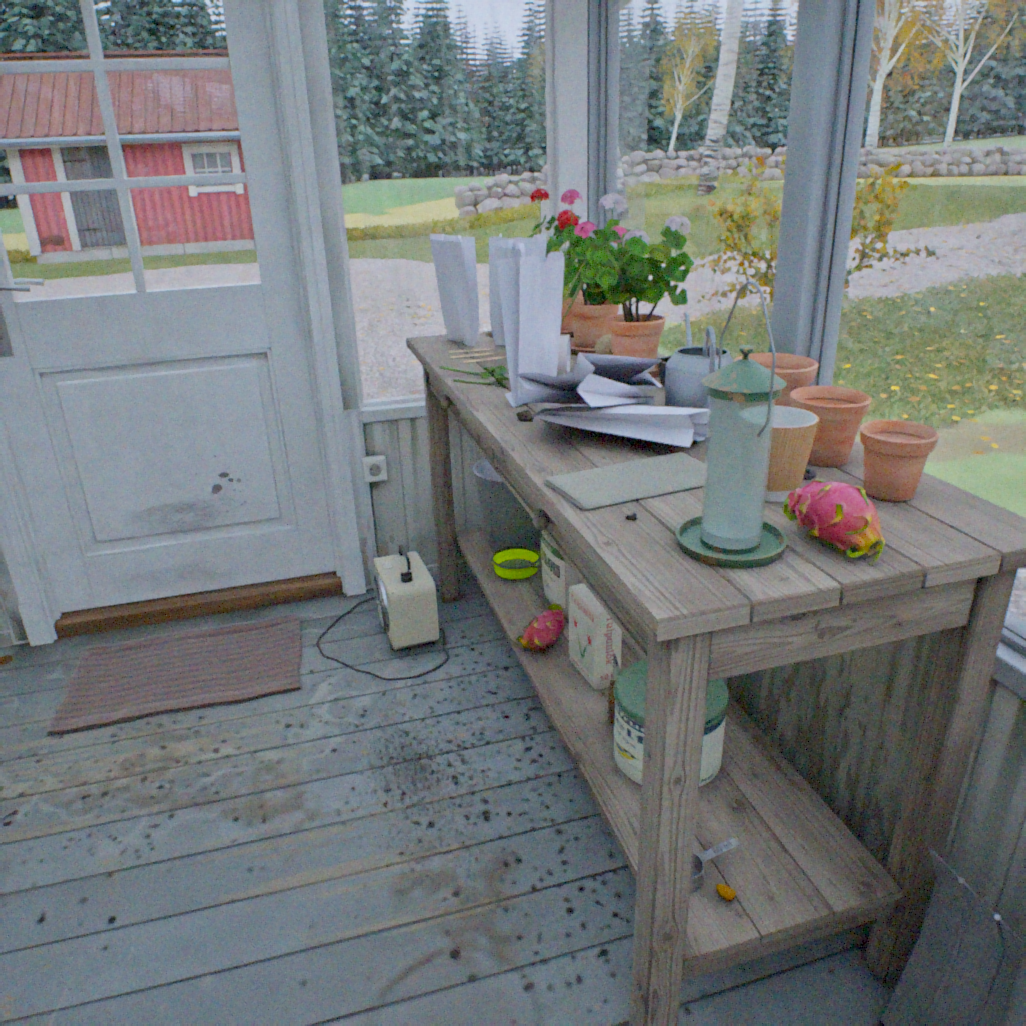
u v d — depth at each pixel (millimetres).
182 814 1683
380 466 2402
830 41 1265
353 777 1778
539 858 1552
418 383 5097
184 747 1885
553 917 1425
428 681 2110
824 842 1286
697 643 875
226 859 1567
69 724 1959
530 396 1320
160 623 2423
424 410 2412
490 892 1480
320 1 1965
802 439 1029
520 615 1983
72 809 1702
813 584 860
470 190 19466
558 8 2098
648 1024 1125
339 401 2317
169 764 1831
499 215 17656
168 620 2428
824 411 1140
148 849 1594
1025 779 1091
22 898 1484
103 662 2220
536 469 1217
